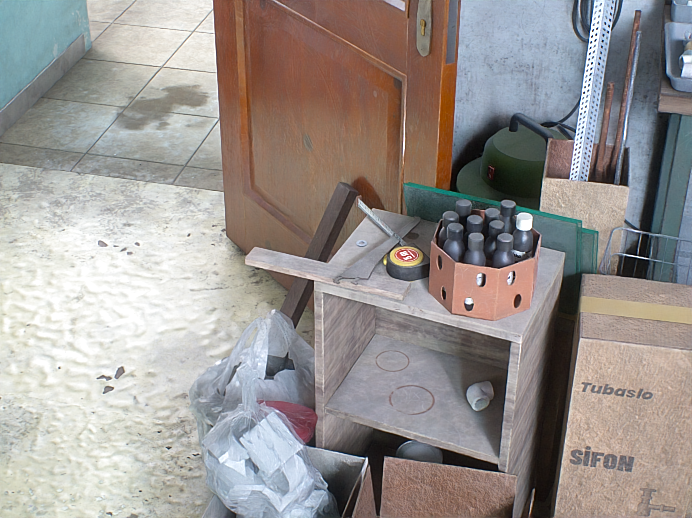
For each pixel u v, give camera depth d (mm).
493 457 2161
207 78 4261
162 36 4569
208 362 2930
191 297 3155
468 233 2028
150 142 3864
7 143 3859
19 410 2778
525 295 2027
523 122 2818
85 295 3160
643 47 2843
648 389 2064
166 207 3531
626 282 2168
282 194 3027
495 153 2802
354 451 2516
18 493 2555
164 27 4641
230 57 3016
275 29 2791
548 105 2983
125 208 3525
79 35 4375
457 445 2183
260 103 2969
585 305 2108
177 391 2838
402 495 2194
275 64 2844
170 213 3503
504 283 1985
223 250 3341
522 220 2015
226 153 3212
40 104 4088
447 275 2012
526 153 2783
